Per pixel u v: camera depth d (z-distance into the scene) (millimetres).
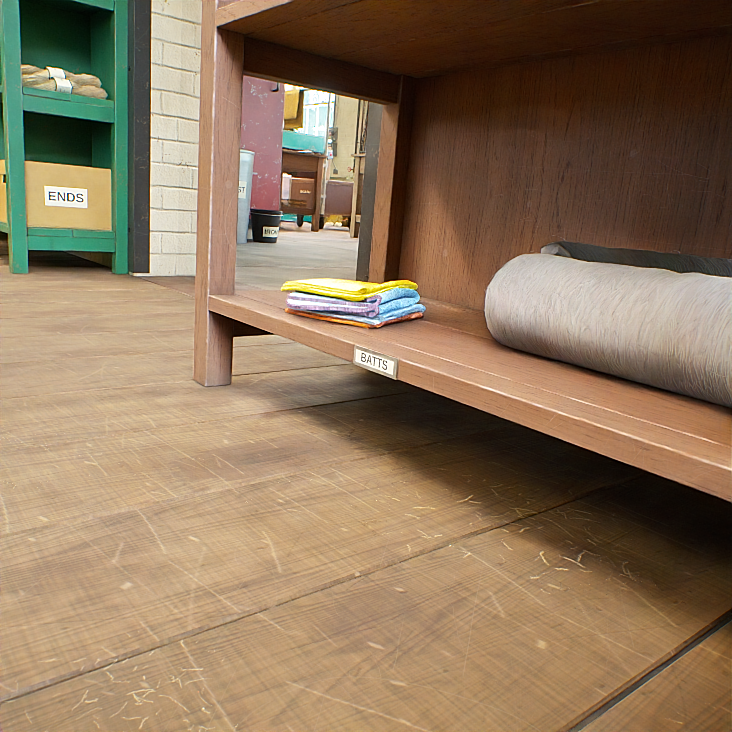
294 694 390
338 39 896
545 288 666
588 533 626
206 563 522
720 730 390
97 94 2158
